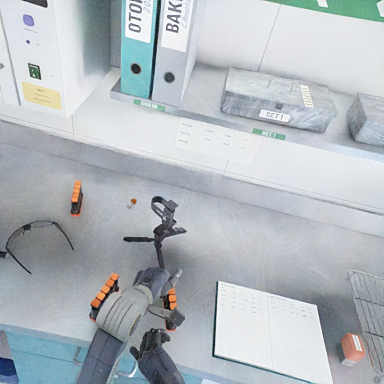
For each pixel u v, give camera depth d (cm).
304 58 98.6
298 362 91.8
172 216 101.5
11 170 126.9
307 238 126.8
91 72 95.6
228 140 119.4
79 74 87.9
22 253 102.5
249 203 134.9
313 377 90.0
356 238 131.4
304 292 109.1
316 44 96.0
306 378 89.4
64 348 97.5
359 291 113.5
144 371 74.9
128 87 80.8
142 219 119.5
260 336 94.7
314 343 96.4
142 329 91.5
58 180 127.0
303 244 124.2
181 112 82.0
